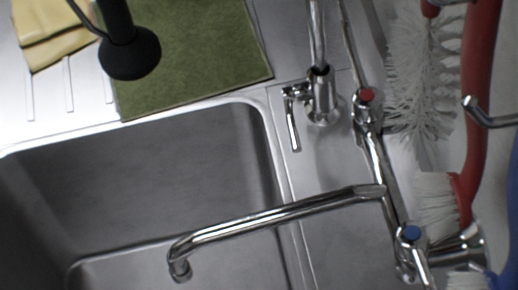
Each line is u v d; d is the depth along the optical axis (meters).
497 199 0.733
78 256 1.472
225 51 1.281
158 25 1.324
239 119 1.274
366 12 1.093
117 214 1.403
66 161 1.279
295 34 1.295
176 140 1.287
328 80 1.149
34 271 1.323
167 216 1.432
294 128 1.148
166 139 1.282
